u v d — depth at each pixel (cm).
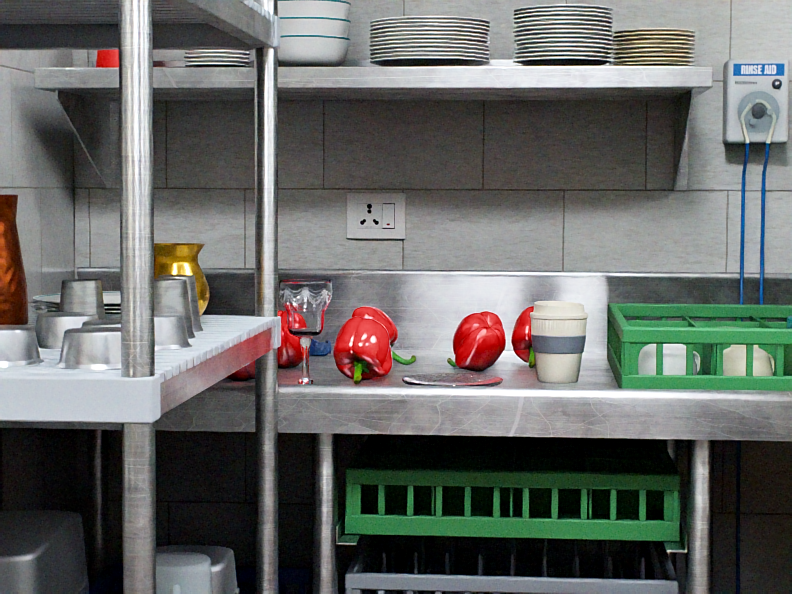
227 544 301.5
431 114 292.8
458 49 263.9
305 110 294.7
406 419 224.2
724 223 289.6
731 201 289.2
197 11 174.3
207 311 296.8
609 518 234.0
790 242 288.8
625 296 290.0
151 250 149.7
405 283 293.3
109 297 261.2
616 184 290.8
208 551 216.7
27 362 159.2
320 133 294.8
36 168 277.2
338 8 266.9
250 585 301.7
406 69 256.8
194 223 297.9
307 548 300.3
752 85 280.2
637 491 245.7
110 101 297.7
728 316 275.9
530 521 234.3
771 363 238.4
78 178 299.2
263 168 219.1
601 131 290.4
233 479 300.6
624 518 246.6
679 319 289.5
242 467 300.3
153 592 151.8
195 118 296.6
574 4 260.5
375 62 270.8
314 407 225.2
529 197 292.3
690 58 274.4
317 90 264.1
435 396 223.6
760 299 286.5
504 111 291.6
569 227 292.0
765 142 281.1
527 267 293.2
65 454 295.9
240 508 300.9
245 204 296.9
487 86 255.9
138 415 149.5
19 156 268.1
